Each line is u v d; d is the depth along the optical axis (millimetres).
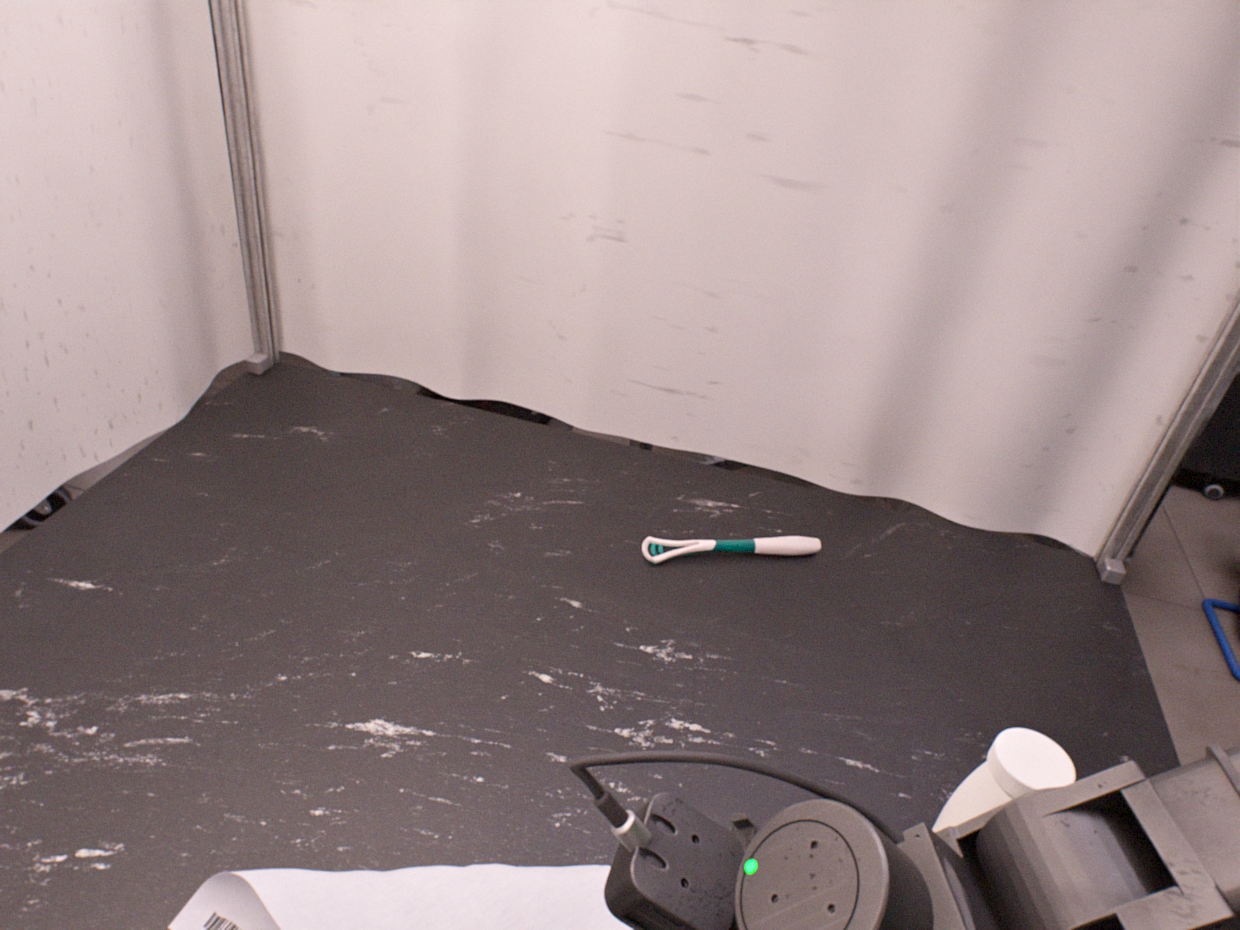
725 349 967
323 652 728
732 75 822
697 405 1009
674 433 1032
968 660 811
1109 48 742
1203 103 741
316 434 979
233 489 885
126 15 783
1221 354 808
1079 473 941
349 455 955
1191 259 810
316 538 840
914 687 776
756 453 1025
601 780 660
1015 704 774
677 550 875
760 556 898
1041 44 755
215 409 995
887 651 808
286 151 971
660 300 950
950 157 808
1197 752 1796
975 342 898
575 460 998
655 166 880
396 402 1052
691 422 1022
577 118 880
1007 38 754
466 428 1025
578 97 869
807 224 877
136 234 847
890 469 993
